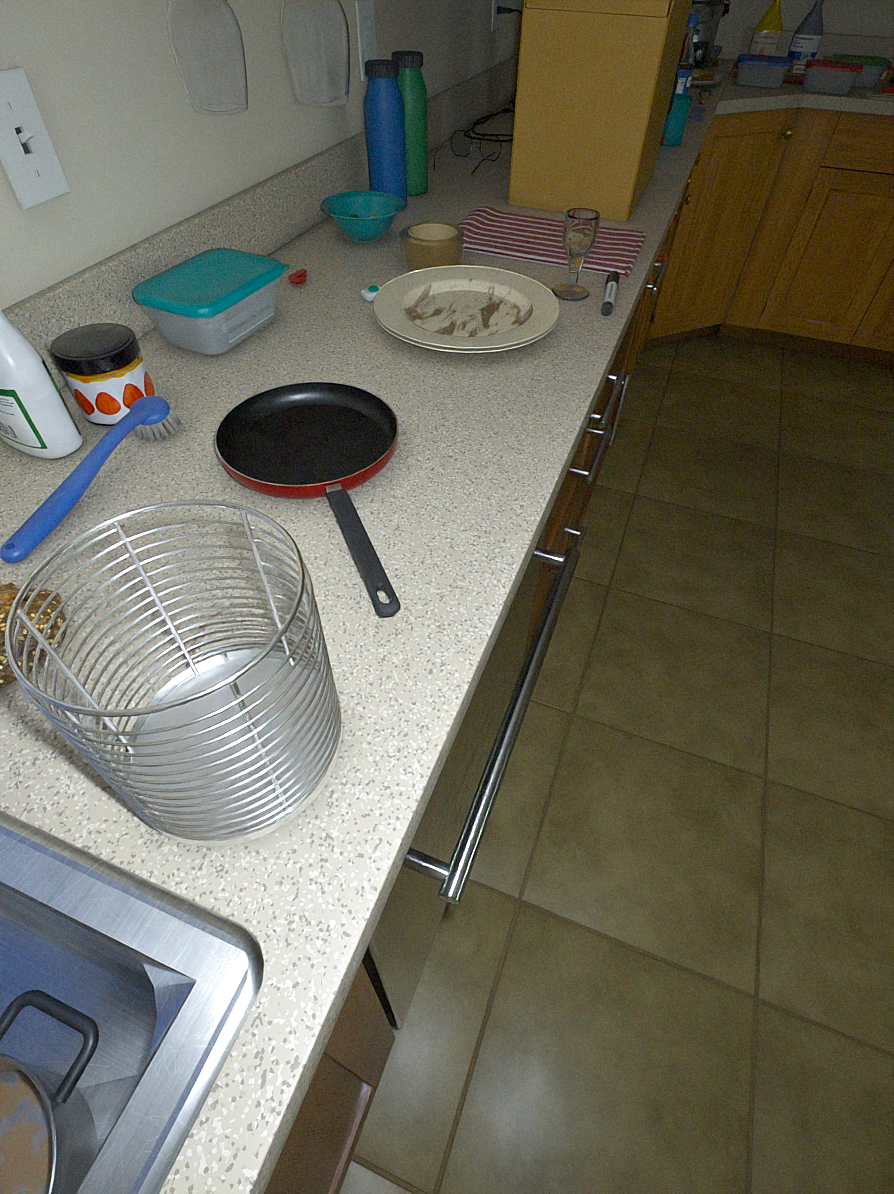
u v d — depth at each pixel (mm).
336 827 408
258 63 941
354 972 379
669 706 1526
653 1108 1014
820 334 2623
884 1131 1000
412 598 544
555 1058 1056
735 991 1128
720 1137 992
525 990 1121
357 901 378
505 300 929
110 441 633
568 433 719
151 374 790
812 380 2606
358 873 389
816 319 2597
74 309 748
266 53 951
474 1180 953
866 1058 1064
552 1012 1100
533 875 1254
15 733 449
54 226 717
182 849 397
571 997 1115
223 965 351
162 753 299
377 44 1218
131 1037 487
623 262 1048
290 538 350
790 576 1834
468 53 1610
